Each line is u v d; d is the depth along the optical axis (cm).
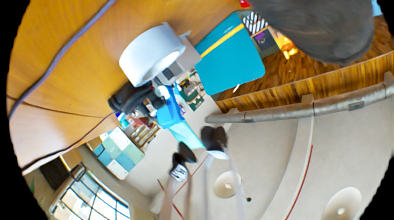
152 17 12.3
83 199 78.2
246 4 23.9
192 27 26.9
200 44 51.9
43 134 5.6
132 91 26.4
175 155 15.8
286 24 5.7
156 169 362.9
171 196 10.5
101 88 17.5
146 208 229.4
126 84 27.2
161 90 31.4
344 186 52.2
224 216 161.4
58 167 63.3
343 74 149.5
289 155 194.0
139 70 14.9
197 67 58.8
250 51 36.7
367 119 72.3
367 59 74.8
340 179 68.6
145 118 136.7
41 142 5.1
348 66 129.8
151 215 206.5
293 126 244.5
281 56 457.6
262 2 5.3
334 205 29.7
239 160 280.4
